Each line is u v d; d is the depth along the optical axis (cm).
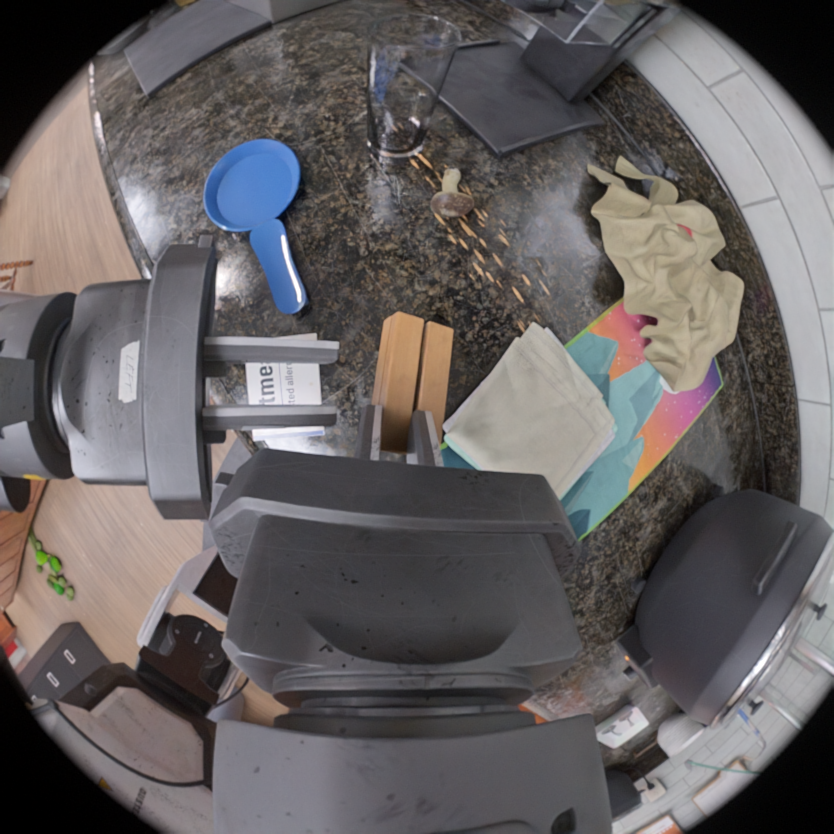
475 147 28.7
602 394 34.2
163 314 10.0
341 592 6.9
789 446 33.8
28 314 6.1
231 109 23.6
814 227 13.1
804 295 20.7
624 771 64.8
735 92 9.9
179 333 10.5
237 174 25.3
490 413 31.3
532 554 8.6
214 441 13.2
